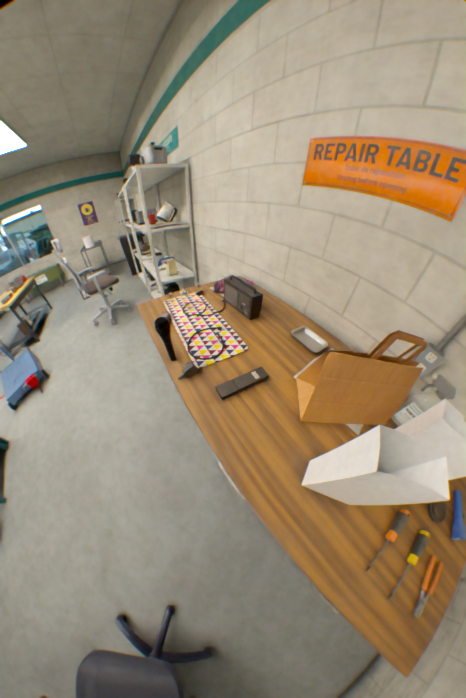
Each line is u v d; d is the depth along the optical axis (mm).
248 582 697
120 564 676
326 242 592
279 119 357
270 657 366
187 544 831
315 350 659
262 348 683
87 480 985
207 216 1128
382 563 238
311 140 354
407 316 472
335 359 368
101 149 1786
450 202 198
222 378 582
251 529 918
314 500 357
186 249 1726
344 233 512
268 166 551
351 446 257
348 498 302
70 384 1514
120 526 836
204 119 555
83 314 2401
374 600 183
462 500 270
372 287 537
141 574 663
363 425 488
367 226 431
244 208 821
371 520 312
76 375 1596
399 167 240
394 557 241
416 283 397
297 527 318
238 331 743
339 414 466
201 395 536
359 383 396
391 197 314
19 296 1571
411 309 449
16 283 1587
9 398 1124
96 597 495
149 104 708
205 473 1144
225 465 411
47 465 974
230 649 405
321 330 791
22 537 568
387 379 381
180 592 627
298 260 755
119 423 1318
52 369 1622
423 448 189
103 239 3550
